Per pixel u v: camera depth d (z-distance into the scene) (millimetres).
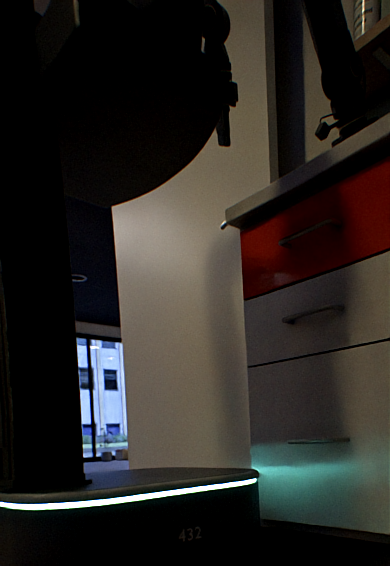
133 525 791
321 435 1058
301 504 1102
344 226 1008
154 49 867
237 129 1708
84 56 832
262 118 1624
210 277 1838
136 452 2326
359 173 984
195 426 1936
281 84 1824
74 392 900
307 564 1173
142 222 2154
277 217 1130
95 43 809
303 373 1087
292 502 1120
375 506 973
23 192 866
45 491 799
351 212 996
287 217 1110
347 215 1003
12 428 834
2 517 827
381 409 957
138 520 797
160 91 903
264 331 1166
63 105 936
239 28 1689
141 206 2153
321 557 1144
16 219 856
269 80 1618
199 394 1911
